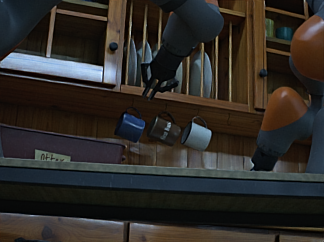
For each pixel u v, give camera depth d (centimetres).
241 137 258.9
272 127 190.4
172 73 188.8
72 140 187.9
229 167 253.5
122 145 193.8
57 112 237.2
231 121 241.2
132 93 215.6
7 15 145.9
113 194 138.8
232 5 257.1
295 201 138.9
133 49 226.5
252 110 228.7
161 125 218.0
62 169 118.9
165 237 184.1
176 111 232.9
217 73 236.4
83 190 136.3
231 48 241.4
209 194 120.4
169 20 181.9
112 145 192.3
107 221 180.0
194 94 241.1
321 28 144.9
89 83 211.6
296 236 197.8
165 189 118.7
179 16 170.6
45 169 119.5
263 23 238.5
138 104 227.4
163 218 151.7
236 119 238.7
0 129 180.5
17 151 181.0
